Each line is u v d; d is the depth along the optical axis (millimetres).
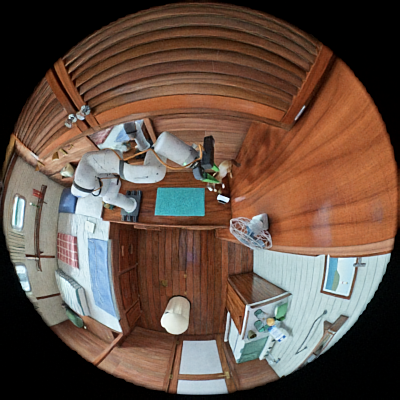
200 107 204
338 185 121
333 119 92
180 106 200
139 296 1295
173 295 1353
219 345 772
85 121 172
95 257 848
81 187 249
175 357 487
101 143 541
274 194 367
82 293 611
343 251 90
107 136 501
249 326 563
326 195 155
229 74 131
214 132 578
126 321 706
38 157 160
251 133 509
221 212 903
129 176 300
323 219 160
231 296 1085
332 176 135
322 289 330
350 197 91
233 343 658
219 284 1436
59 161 555
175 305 1082
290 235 270
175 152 321
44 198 652
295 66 65
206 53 88
